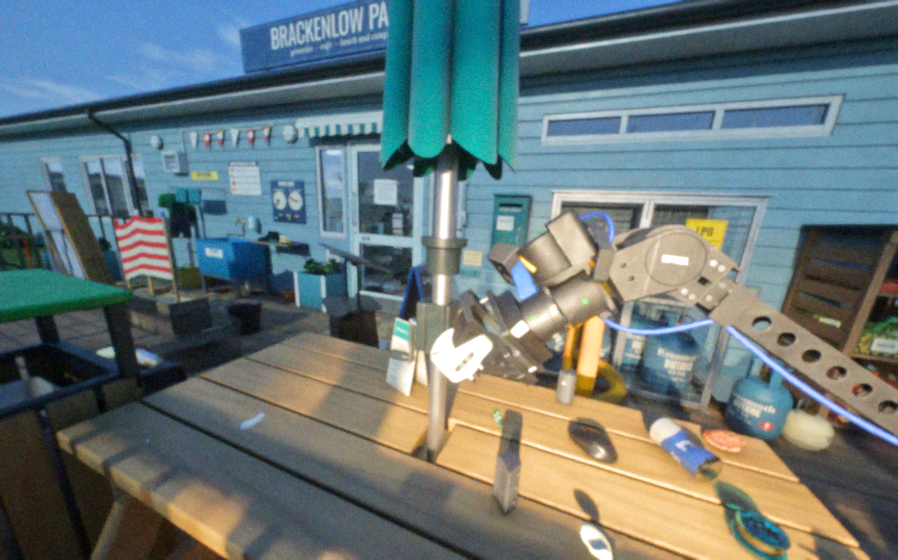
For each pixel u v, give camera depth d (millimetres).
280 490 515
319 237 3837
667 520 500
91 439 602
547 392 863
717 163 2257
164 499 488
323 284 3497
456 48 407
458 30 401
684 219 2403
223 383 822
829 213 2094
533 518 491
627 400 2095
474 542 449
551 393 860
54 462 676
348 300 1941
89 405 677
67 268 3354
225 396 762
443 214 529
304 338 1138
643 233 290
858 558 457
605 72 2394
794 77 2020
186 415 686
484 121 413
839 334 1799
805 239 2166
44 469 627
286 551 423
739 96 2138
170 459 565
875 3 1618
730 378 2340
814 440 1669
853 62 1912
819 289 1981
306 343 1096
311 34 2865
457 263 549
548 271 303
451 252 532
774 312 273
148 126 4641
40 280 747
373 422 697
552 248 296
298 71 2918
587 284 300
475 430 690
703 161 2285
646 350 2212
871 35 1845
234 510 477
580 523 487
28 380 839
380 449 618
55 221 3076
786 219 2181
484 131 416
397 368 840
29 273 809
